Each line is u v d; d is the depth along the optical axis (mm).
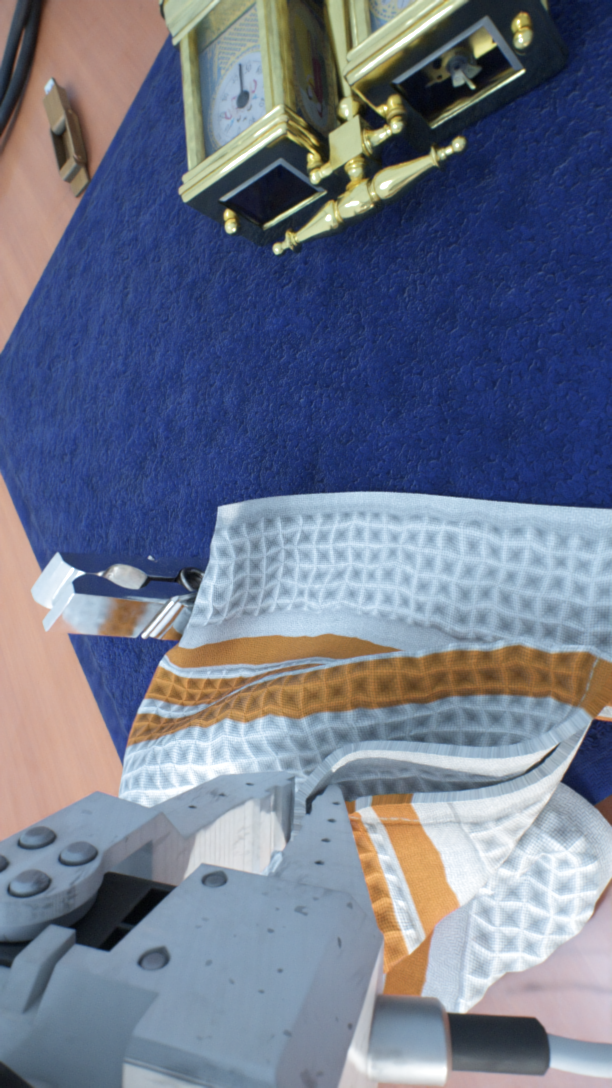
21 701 364
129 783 222
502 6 180
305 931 108
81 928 114
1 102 434
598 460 186
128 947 104
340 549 232
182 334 303
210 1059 85
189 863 147
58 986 98
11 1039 95
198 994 95
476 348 212
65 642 344
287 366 262
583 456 188
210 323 292
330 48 248
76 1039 94
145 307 322
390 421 230
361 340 241
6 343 404
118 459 324
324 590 232
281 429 260
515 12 182
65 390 359
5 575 388
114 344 335
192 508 288
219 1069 84
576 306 194
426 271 227
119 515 320
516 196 209
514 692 170
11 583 383
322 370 251
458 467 212
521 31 186
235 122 243
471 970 185
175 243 312
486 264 213
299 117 222
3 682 378
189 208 308
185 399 298
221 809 161
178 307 307
